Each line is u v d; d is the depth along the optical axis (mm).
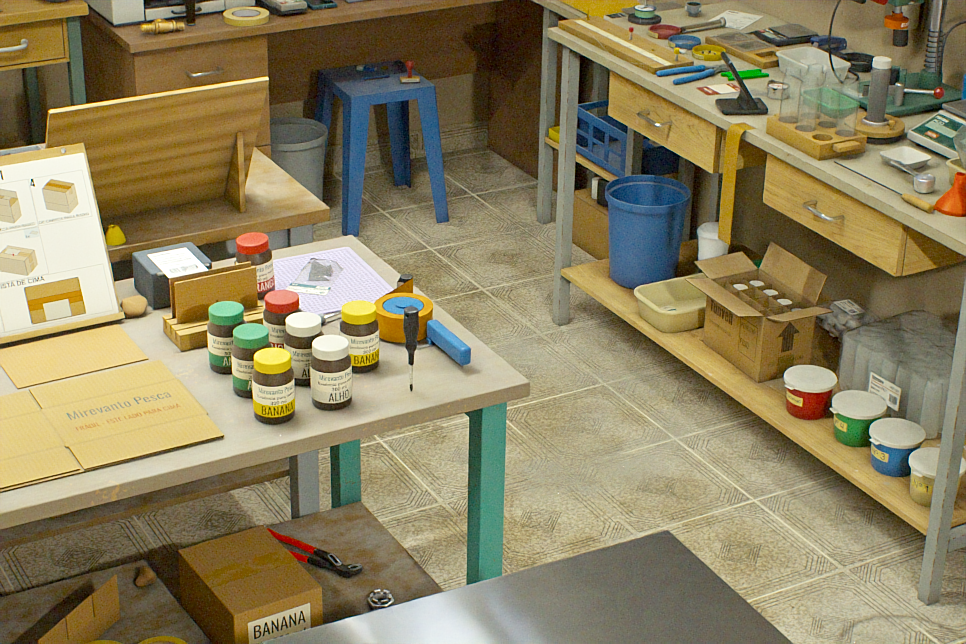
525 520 4224
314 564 3645
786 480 4407
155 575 3569
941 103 4258
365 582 3600
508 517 4235
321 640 2296
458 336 3289
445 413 3074
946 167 3932
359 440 3814
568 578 2431
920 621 3890
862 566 4077
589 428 4620
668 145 4460
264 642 2290
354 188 5623
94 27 5278
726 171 4183
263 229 3609
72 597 3534
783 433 4283
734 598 2396
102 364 3159
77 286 3286
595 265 5085
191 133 3501
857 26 4664
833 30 4751
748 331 4463
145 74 5046
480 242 5663
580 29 4727
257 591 3339
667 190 4988
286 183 3777
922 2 4176
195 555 3441
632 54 4545
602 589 2409
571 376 4872
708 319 4617
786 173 4066
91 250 3302
